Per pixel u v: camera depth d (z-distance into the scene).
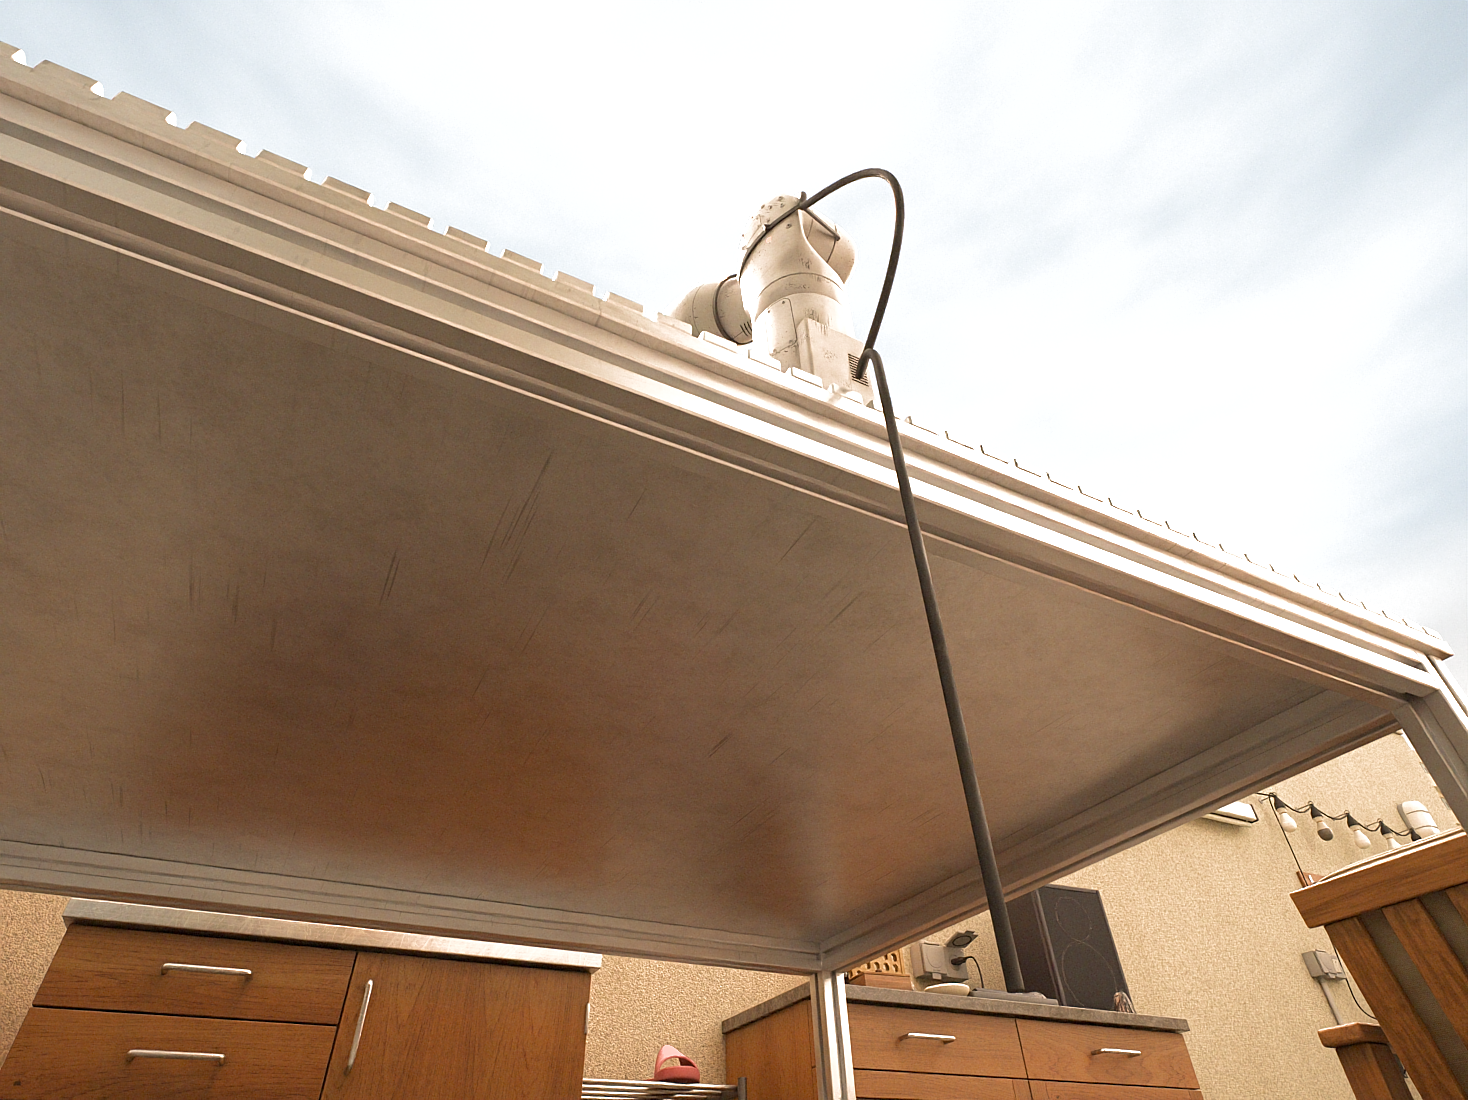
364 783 1.041
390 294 0.465
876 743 0.989
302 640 0.800
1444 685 0.830
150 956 1.372
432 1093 1.430
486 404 0.584
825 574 0.739
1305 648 0.756
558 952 1.638
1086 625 0.809
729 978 2.282
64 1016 1.284
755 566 0.728
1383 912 1.238
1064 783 1.087
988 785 1.086
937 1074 1.925
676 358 0.557
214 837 1.162
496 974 1.584
